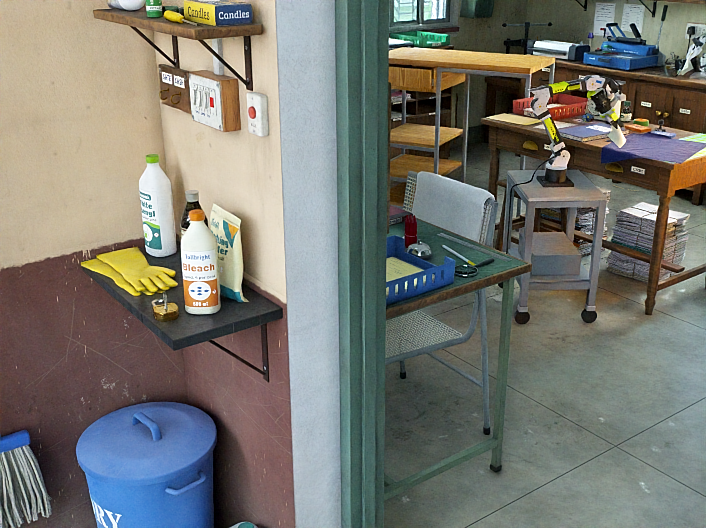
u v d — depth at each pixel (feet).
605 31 19.966
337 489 7.029
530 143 14.084
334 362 6.565
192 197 6.429
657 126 14.146
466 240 8.990
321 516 7.012
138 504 6.843
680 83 17.713
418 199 9.894
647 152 12.467
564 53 20.288
